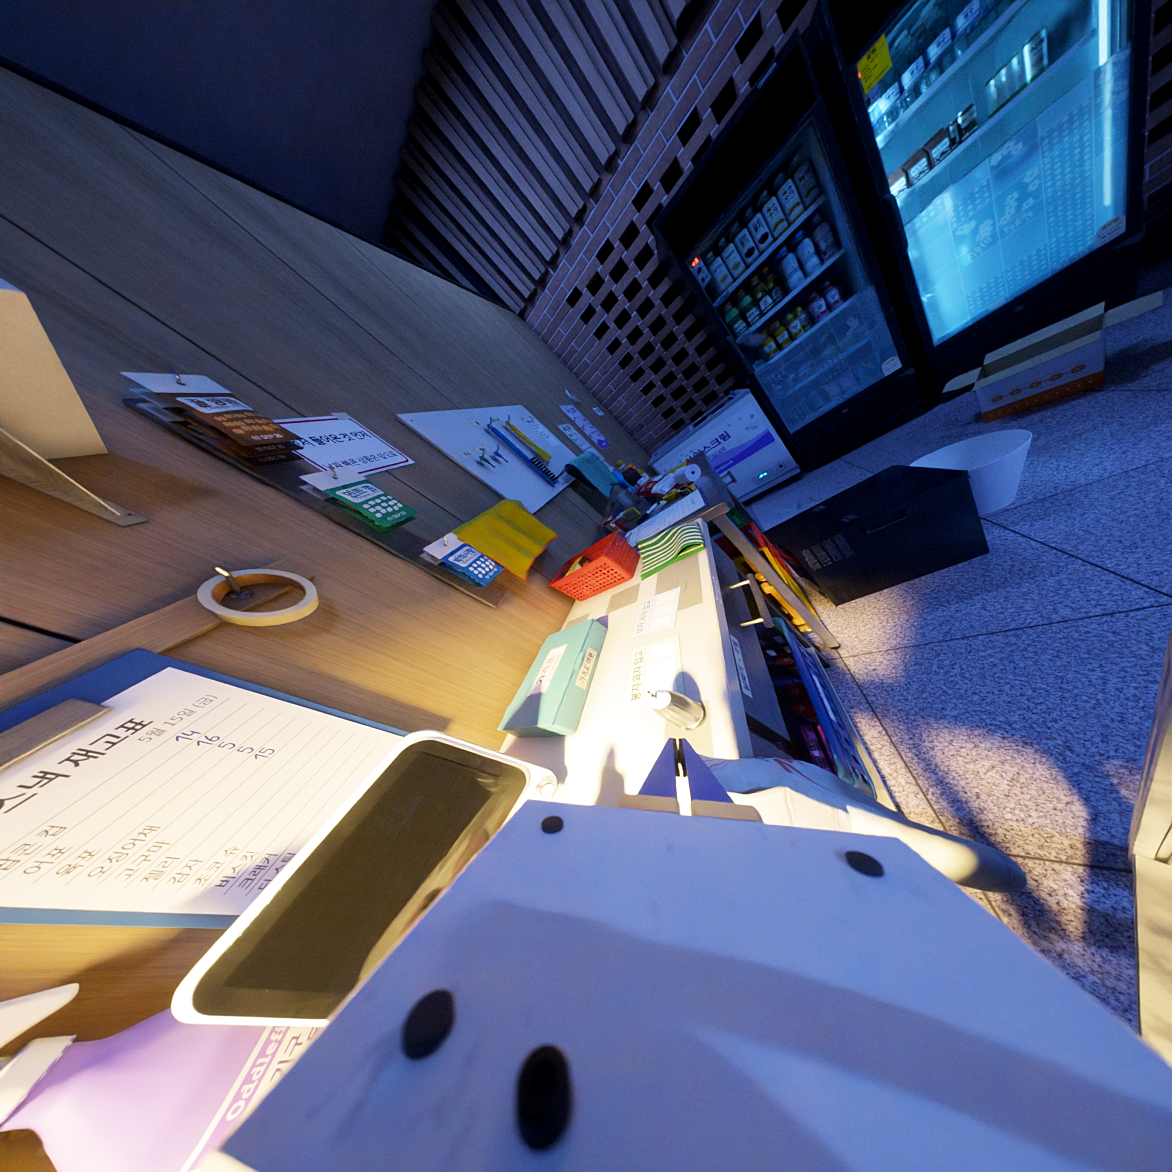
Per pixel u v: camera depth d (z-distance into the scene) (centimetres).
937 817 62.6
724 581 53.1
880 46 101.0
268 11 106.3
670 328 201.5
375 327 84.7
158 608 31.4
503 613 62.4
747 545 76.7
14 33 83.9
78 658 26.1
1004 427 128.9
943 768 67.2
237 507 40.7
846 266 146.2
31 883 20.2
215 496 39.6
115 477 34.3
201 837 25.2
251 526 40.6
